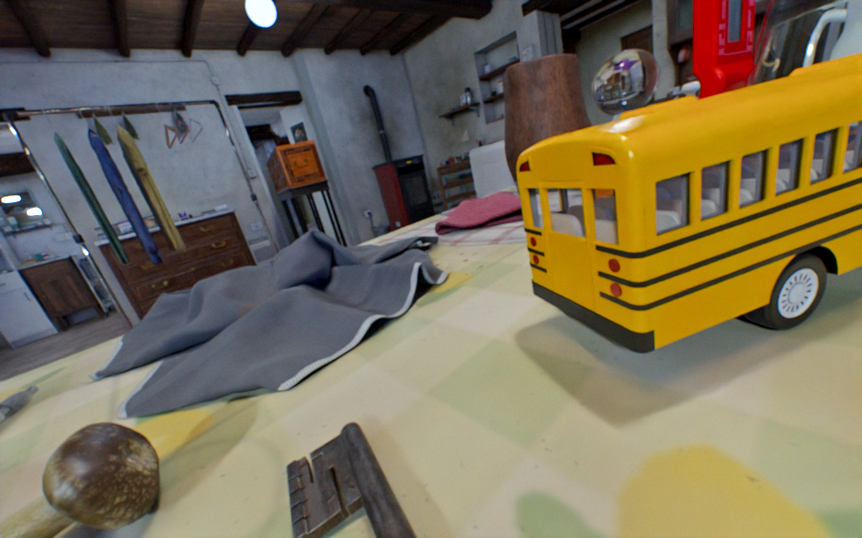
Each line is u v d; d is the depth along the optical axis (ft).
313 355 0.578
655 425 0.311
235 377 0.533
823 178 0.344
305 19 10.636
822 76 0.338
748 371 0.343
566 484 0.279
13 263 12.668
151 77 10.293
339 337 0.616
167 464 0.423
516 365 0.443
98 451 0.318
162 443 0.468
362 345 0.602
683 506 0.243
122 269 9.052
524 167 0.433
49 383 0.804
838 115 0.314
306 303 0.679
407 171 13.915
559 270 0.423
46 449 0.526
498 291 0.683
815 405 0.292
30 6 7.329
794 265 0.356
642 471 0.274
